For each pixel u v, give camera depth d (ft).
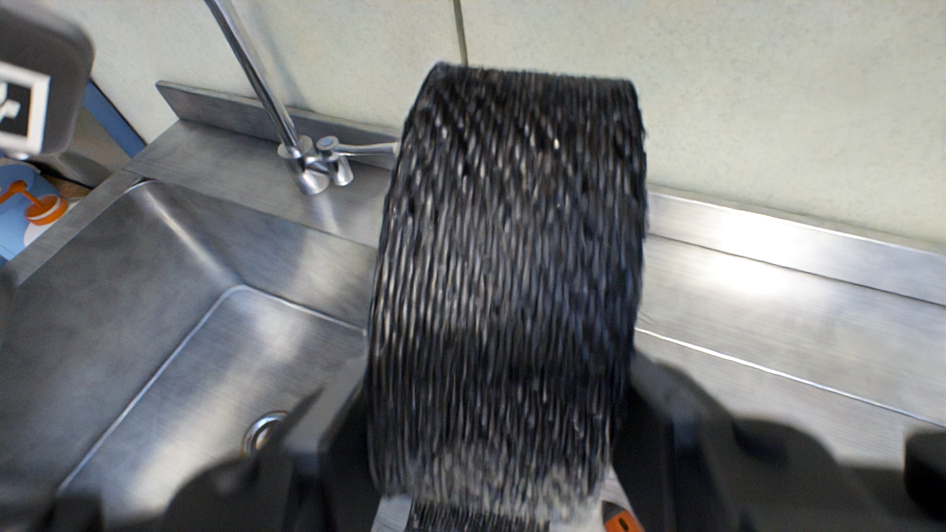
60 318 1.979
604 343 0.205
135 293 2.244
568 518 0.260
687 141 1.368
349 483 0.219
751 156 1.321
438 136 0.234
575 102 0.249
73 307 2.014
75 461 2.190
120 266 2.149
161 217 2.252
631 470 0.242
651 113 1.346
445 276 0.217
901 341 1.314
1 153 2.306
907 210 1.255
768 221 1.381
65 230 1.973
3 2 0.204
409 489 0.266
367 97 1.781
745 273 1.496
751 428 0.165
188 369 2.454
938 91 1.023
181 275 2.441
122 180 2.131
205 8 1.772
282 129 1.715
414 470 0.247
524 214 0.214
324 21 1.581
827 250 1.373
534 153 0.227
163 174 2.123
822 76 1.093
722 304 1.441
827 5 0.987
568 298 0.207
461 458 0.234
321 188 1.932
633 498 0.243
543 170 0.222
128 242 2.153
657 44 1.191
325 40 1.646
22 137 0.235
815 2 0.991
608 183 0.217
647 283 1.514
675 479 0.196
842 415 1.219
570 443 0.218
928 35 0.956
